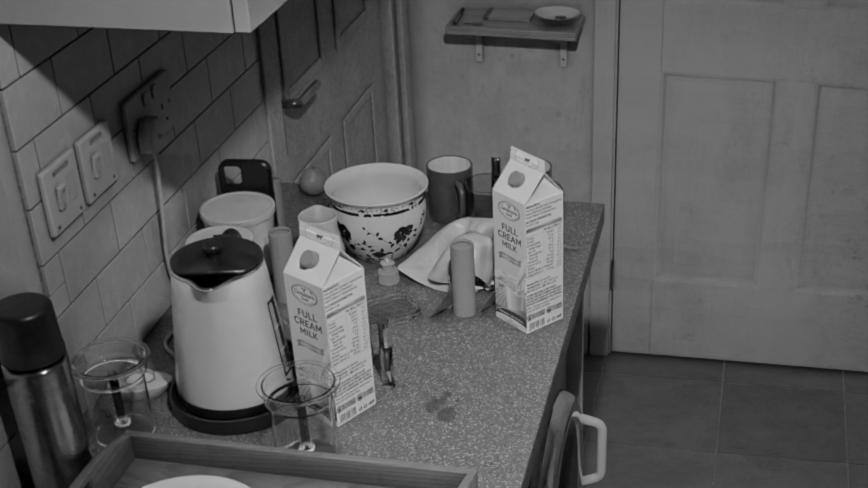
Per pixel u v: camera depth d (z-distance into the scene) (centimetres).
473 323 196.6
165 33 186.3
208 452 161.8
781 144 326.9
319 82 253.0
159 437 161.8
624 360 363.5
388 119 322.5
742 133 326.6
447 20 316.3
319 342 166.6
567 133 330.3
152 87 181.3
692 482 318.4
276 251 194.3
